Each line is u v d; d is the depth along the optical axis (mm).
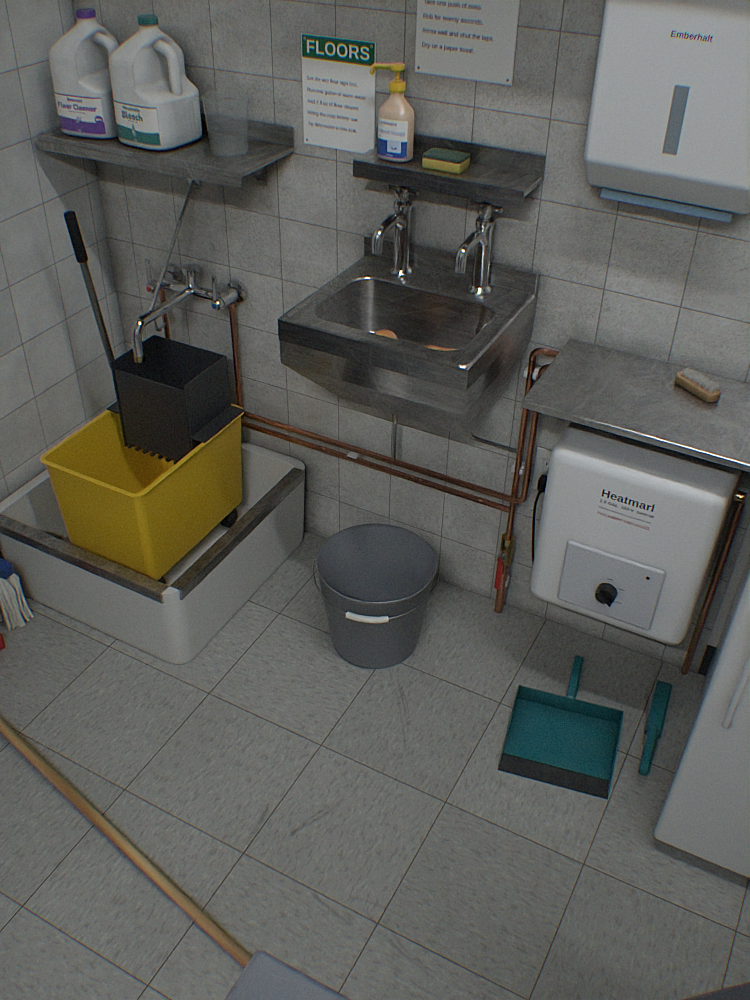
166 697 2138
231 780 1960
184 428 2244
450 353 1666
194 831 1861
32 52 1977
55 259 2234
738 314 1699
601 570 1829
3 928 1686
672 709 2128
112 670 2200
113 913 1717
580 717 2104
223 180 1849
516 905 1743
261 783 1956
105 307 2447
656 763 2008
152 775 1966
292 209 2051
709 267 1678
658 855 1829
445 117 1765
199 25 1908
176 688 2160
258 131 1976
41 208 2143
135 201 2260
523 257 1847
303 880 1780
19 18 1918
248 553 2304
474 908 1738
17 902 1728
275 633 2306
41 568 2260
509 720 2057
